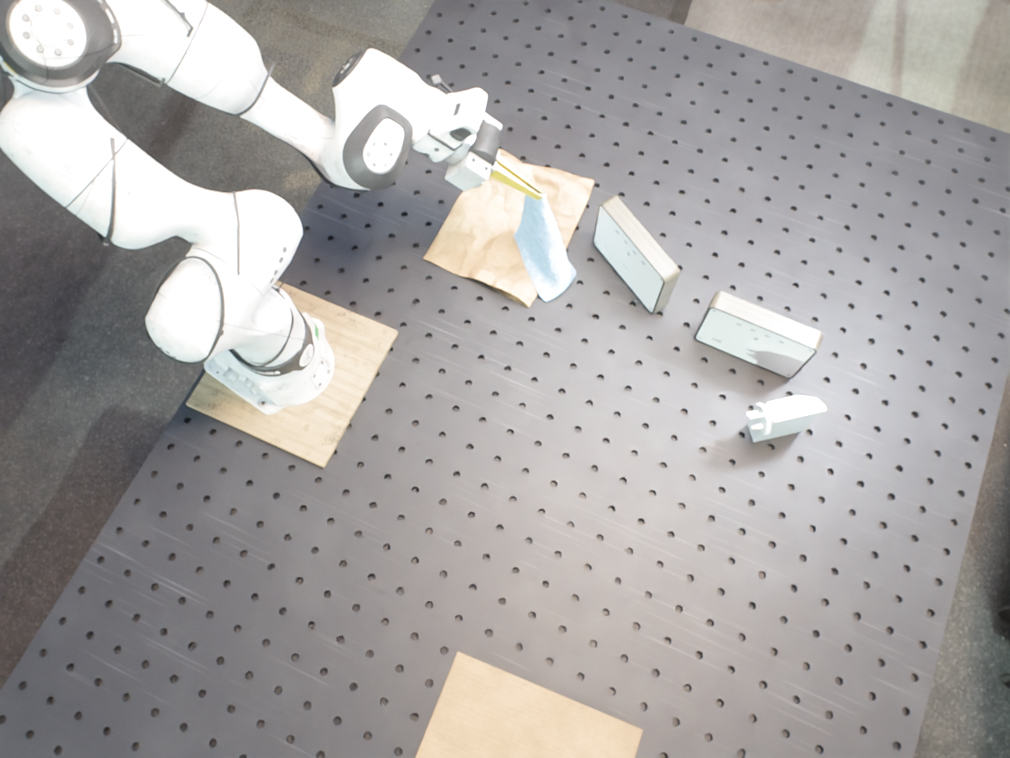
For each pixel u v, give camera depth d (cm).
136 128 246.2
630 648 121.3
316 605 124.0
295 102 111.8
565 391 136.2
